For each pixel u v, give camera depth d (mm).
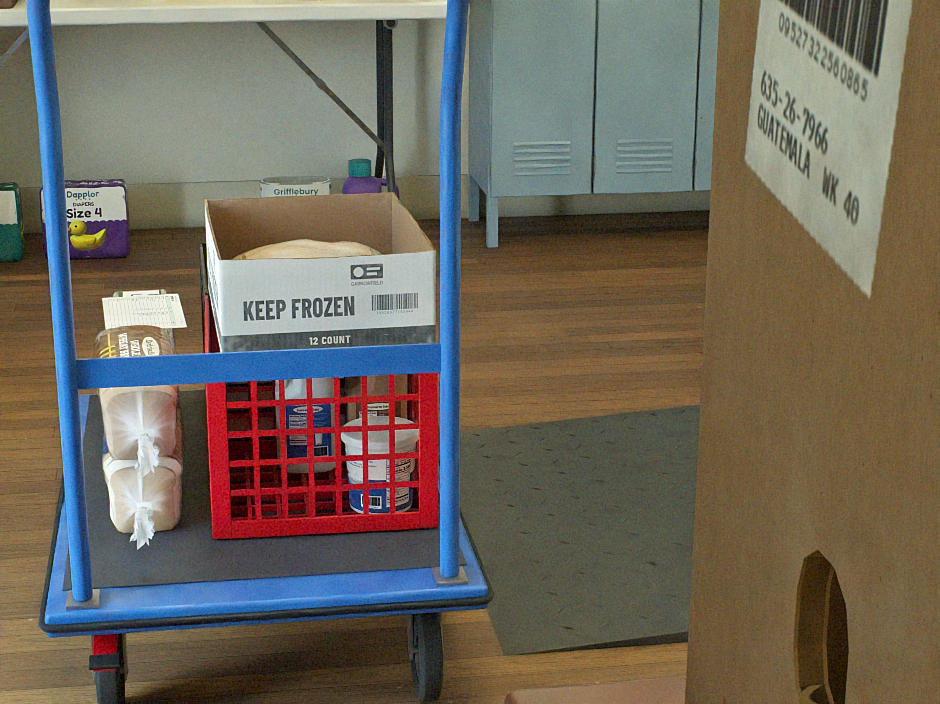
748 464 331
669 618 2692
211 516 2562
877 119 262
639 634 2648
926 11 243
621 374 3897
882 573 272
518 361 3984
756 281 321
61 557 2426
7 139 5056
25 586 2828
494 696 2490
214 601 2296
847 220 276
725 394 343
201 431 2907
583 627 2681
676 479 3218
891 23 255
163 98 5094
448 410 2281
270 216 2694
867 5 264
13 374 3874
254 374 2232
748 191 323
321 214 2710
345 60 5148
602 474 3263
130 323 2803
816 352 293
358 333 2384
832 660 382
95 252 4832
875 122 263
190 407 3021
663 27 4861
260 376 2234
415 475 2691
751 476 330
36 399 3713
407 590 2334
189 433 2897
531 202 5363
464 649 2629
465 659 2598
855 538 281
